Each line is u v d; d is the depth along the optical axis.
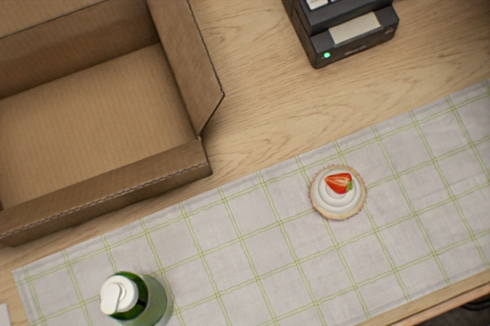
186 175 0.912
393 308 0.906
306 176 0.949
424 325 1.775
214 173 0.956
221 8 1.012
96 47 0.948
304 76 0.984
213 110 0.753
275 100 0.977
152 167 0.752
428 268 0.915
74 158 0.964
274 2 1.011
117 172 0.780
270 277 0.920
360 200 0.897
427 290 0.909
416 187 0.940
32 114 0.981
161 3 0.813
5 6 0.811
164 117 0.973
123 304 0.710
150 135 0.967
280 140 0.964
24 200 0.953
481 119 0.959
